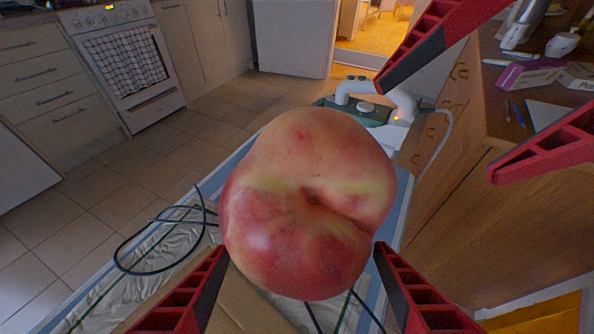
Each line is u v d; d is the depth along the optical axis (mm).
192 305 82
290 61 2760
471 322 70
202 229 358
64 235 1304
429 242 908
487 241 769
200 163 1743
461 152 725
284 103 2398
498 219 697
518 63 698
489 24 1337
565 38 901
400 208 400
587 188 535
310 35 2495
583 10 1172
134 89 1699
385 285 99
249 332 266
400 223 378
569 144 64
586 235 603
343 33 3959
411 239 951
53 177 1495
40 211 1414
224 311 281
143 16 1648
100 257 1218
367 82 472
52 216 1390
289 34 2550
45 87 1357
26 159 1350
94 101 1596
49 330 268
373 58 3351
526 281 797
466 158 657
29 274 1151
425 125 1888
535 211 627
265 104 2377
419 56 116
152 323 81
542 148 67
